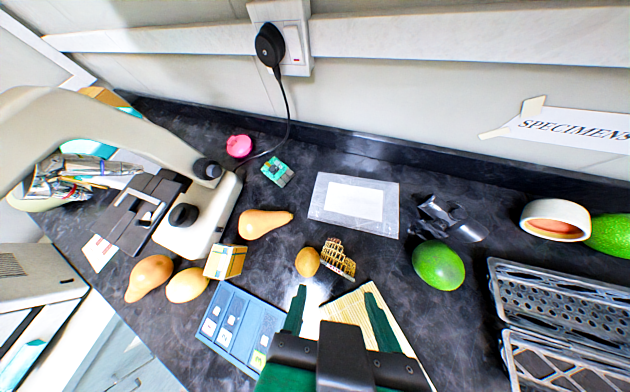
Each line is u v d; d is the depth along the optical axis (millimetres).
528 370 199
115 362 474
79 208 478
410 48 170
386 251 285
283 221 317
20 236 559
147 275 286
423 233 287
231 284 302
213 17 239
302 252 275
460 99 209
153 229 222
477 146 260
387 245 289
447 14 139
